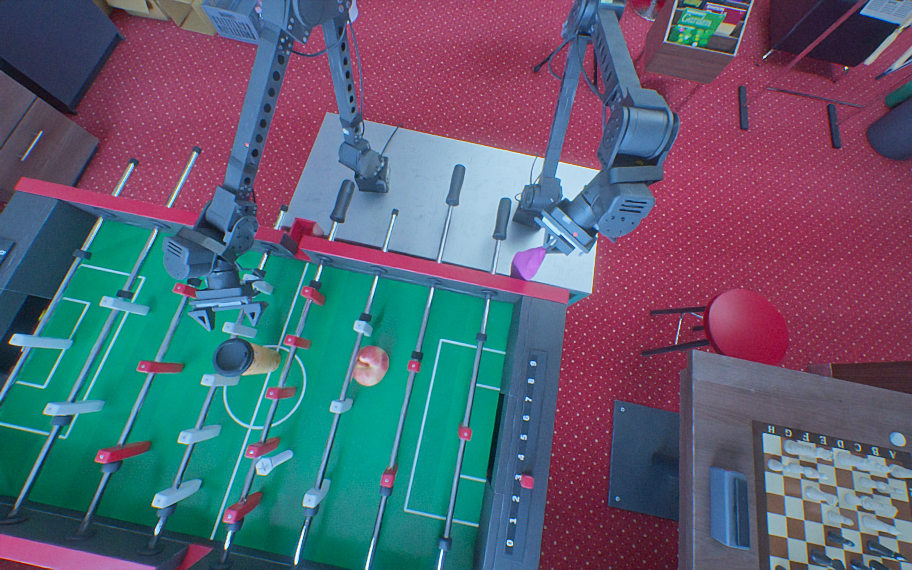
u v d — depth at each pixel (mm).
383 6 2233
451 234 1000
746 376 934
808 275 1834
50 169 1600
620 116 416
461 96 2057
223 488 737
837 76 2259
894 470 873
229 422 774
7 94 1409
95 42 1884
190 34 2087
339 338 839
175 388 789
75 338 808
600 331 1689
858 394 936
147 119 1902
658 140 415
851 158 2072
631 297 1747
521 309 765
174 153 1850
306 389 802
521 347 741
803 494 857
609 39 528
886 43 1483
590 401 1592
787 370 945
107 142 1848
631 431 1552
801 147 2077
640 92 435
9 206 773
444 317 867
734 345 1234
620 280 1771
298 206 1001
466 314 872
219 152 1865
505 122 2018
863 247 1900
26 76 1643
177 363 776
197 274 585
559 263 991
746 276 1813
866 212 1967
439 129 1981
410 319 861
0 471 725
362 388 809
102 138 1854
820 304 1789
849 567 816
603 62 550
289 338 727
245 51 2071
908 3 1435
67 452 741
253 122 546
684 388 1015
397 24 2194
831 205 1968
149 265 867
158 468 742
